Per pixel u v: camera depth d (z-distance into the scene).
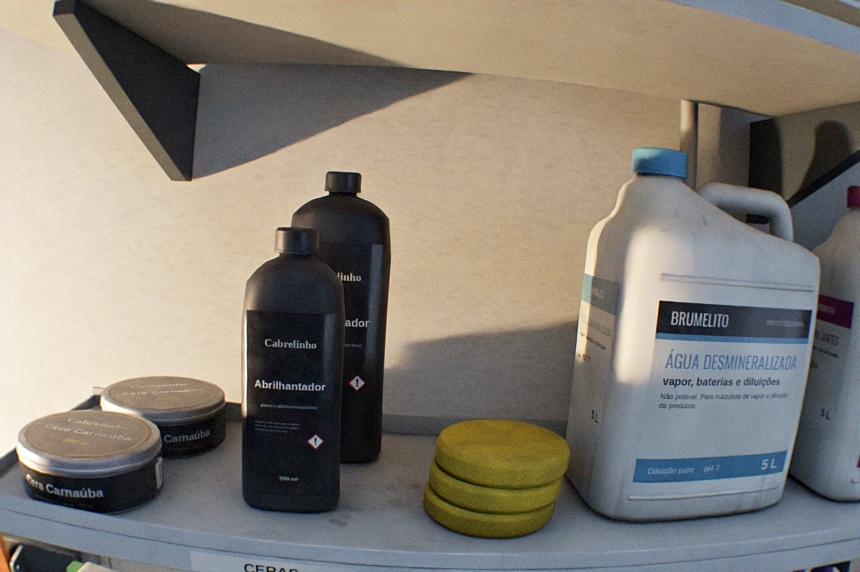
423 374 0.701
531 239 0.683
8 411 0.700
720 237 0.440
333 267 0.538
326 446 0.457
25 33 0.422
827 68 0.386
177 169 0.614
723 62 0.440
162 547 0.395
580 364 0.532
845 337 0.478
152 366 0.695
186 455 0.540
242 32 0.478
